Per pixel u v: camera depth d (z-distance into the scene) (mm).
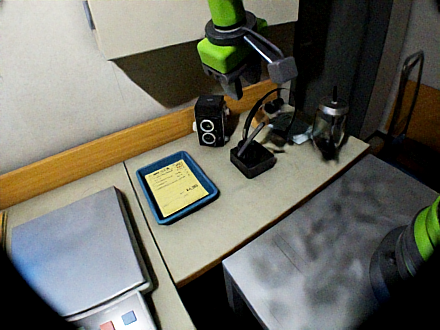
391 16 1205
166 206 468
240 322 589
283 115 761
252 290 334
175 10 419
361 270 336
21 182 486
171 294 330
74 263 333
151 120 633
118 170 593
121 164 614
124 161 625
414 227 265
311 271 348
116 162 614
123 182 554
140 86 590
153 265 372
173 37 441
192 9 436
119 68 541
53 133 515
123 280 311
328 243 387
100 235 379
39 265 324
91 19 353
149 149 656
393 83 1651
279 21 571
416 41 1394
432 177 1221
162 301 320
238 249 409
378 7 1207
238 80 326
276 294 324
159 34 423
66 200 510
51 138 517
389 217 411
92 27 360
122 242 367
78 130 548
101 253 349
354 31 1275
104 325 260
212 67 302
